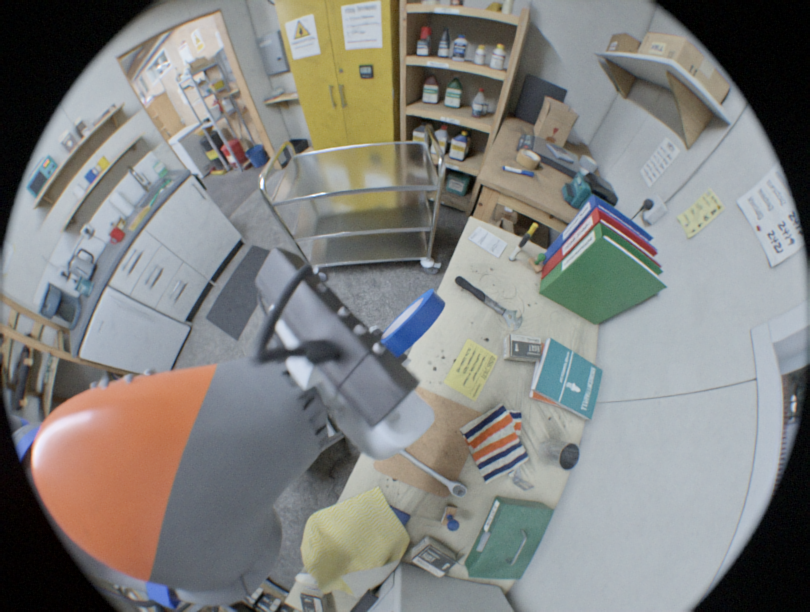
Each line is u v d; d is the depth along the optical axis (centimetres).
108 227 64.9
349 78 89.5
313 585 33.3
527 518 37.3
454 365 58.0
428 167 91.7
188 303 129.8
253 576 5.6
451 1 37.3
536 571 31.5
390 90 93.2
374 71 82.4
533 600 23.8
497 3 32.3
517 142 80.3
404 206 118.3
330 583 31.9
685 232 28.0
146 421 5.2
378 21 50.6
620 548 17.5
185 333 130.9
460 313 63.4
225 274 157.4
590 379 51.6
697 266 24.3
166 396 6.8
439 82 104.1
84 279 46.3
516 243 73.6
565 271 51.8
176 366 127.1
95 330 54.3
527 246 73.3
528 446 49.7
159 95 100.8
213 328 139.6
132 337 83.6
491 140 106.7
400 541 40.2
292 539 89.6
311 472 108.0
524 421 52.2
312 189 86.4
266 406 10.6
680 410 22.3
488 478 46.8
